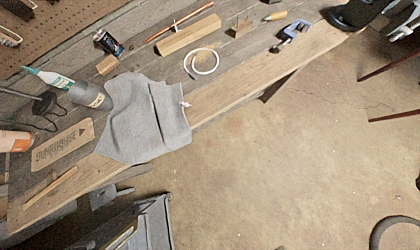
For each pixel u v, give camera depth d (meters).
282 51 0.448
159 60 0.535
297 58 0.431
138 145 0.415
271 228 0.997
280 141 1.176
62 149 0.463
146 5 0.527
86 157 0.457
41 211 0.425
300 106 1.237
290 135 1.176
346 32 0.429
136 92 0.457
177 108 0.444
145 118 0.448
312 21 0.466
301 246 0.931
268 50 0.459
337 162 1.048
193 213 1.124
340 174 1.020
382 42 1.281
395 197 0.909
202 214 1.110
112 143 0.447
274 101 1.295
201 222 1.093
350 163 1.029
